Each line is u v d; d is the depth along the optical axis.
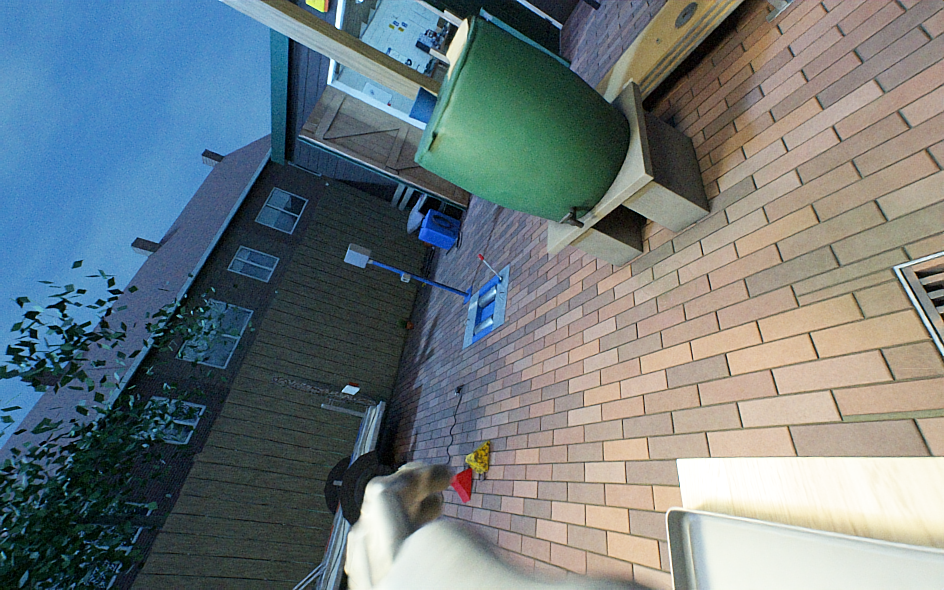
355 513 3.168
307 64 4.335
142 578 3.369
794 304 0.985
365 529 0.143
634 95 1.360
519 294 2.500
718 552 0.407
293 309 4.826
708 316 1.193
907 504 0.306
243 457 3.983
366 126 4.458
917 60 0.937
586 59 2.803
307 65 4.349
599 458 1.403
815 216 1.013
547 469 1.649
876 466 0.327
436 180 4.584
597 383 1.547
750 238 1.154
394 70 1.631
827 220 0.985
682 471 0.471
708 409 1.095
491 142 1.145
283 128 5.083
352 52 1.580
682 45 1.504
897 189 0.887
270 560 3.754
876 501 0.321
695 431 1.111
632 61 1.745
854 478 0.336
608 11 2.734
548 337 2.003
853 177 0.967
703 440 1.078
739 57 1.450
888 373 0.793
